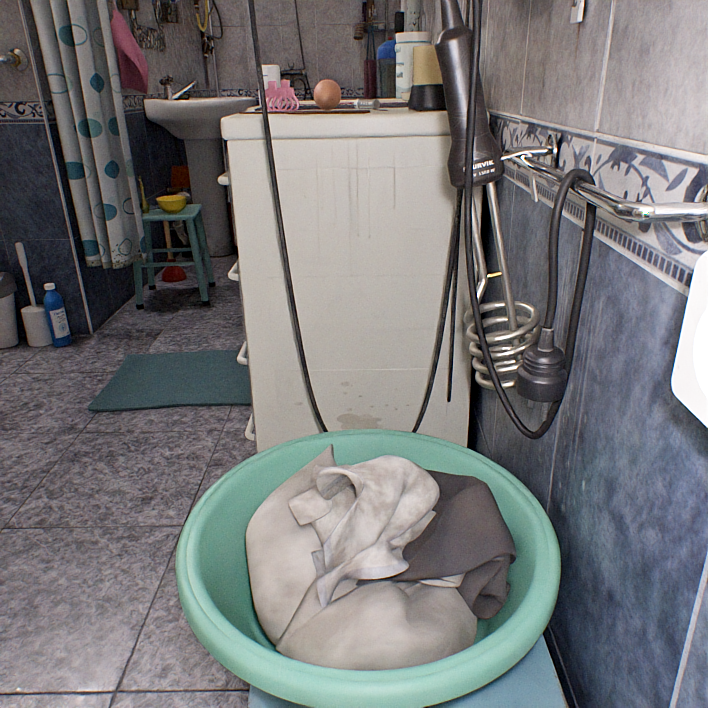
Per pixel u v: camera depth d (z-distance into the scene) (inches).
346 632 17.98
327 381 39.47
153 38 126.42
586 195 14.58
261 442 41.42
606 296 18.55
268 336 38.33
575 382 21.36
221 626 18.80
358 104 38.84
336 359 38.89
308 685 16.94
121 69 109.40
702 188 13.32
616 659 18.38
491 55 34.61
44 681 40.68
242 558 25.03
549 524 22.64
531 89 26.50
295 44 177.35
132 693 39.66
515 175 29.31
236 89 182.29
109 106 86.84
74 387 79.95
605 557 19.01
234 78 181.13
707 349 10.32
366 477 20.19
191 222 103.41
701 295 10.13
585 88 20.09
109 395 76.80
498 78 32.89
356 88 181.66
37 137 84.99
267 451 27.53
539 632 18.91
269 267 36.56
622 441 17.58
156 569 49.56
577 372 21.15
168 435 68.39
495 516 22.65
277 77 44.97
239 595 23.87
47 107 84.43
